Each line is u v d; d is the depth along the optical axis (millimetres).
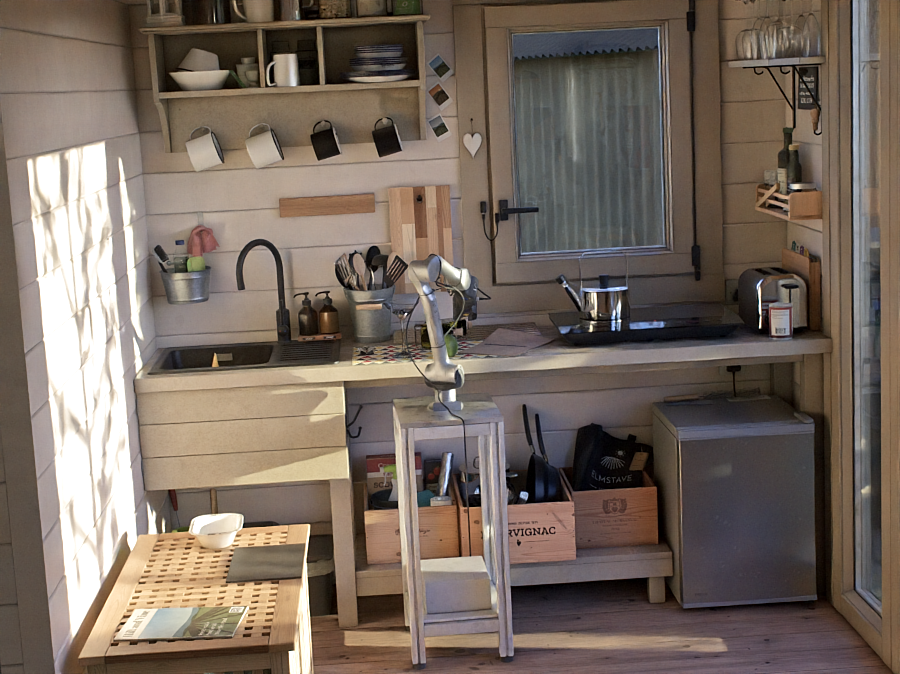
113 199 4643
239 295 5352
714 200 5376
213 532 4466
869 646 4706
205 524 4465
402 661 4765
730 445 4940
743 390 5369
